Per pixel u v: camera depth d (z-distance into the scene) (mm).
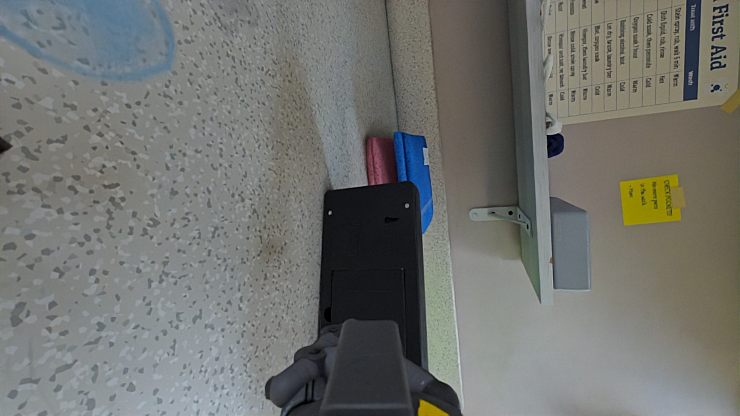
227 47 181
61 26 108
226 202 172
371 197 262
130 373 121
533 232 402
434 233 577
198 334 150
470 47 528
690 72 435
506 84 518
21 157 96
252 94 199
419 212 259
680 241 470
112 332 116
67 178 106
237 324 174
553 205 425
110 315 116
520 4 375
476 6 515
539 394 582
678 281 479
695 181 453
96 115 116
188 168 151
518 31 405
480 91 534
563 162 508
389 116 519
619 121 473
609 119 477
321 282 266
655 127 459
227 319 168
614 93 469
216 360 159
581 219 365
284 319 214
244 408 175
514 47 450
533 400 588
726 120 431
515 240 553
